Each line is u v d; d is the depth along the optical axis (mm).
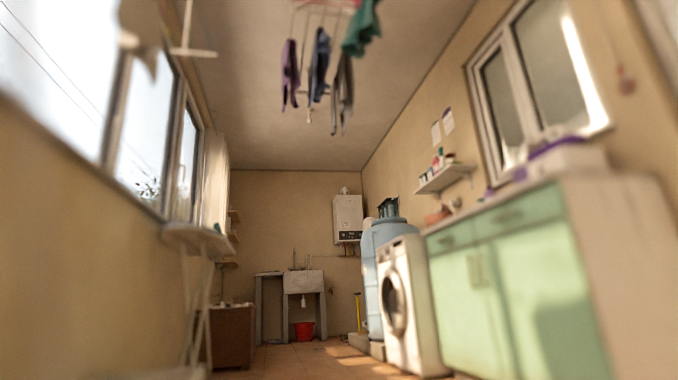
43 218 340
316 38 2276
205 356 2493
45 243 333
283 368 2520
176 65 2509
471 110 2452
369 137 4280
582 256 1078
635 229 1153
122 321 1477
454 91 2660
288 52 2206
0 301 810
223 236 1930
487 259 1520
